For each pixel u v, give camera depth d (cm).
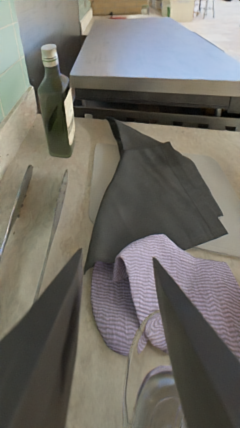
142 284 20.2
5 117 37.6
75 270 6.2
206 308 19.0
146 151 35.5
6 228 27.2
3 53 37.5
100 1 180.2
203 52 55.5
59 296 5.3
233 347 17.1
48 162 36.8
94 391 15.9
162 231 24.9
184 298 5.3
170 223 25.6
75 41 108.9
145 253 22.0
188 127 45.8
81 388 16.1
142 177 31.8
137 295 19.6
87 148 39.2
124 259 21.0
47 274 22.6
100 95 50.1
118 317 18.9
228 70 44.4
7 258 24.2
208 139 38.9
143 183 30.9
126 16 171.7
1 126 35.2
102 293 20.6
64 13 86.1
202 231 24.7
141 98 47.7
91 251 22.7
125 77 45.6
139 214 26.9
